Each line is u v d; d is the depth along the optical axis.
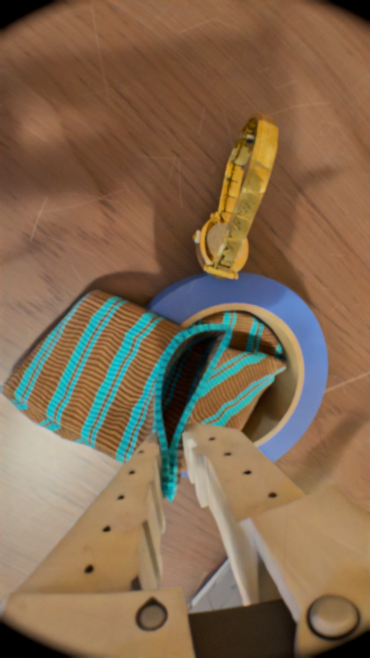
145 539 0.062
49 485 0.168
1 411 0.155
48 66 0.131
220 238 0.141
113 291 0.157
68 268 0.151
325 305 0.186
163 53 0.141
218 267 0.134
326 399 0.199
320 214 0.175
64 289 0.152
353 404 0.206
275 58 0.153
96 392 0.128
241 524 0.053
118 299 0.139
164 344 0.132
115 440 0.119
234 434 0.092
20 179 0.138
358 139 0.172
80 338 0.134
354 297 0.190
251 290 0.147
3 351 0.150
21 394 0.130
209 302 0.144
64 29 0.128
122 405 0.126
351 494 0.222
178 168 0.154
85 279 0.153
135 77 0.141
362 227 0.183
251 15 0.146
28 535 0.171
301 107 0.161
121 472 0.080
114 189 0.149
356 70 0.164
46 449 0.164
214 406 0.152
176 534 0.193
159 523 0.078
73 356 0.133
